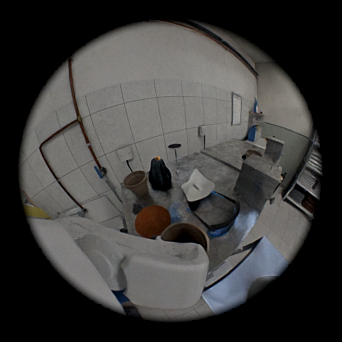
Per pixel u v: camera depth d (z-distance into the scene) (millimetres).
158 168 410
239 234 206
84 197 487
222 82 591
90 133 372
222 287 138
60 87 147
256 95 992
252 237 776
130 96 388
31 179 183
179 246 86
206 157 636
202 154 738
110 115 388
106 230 94
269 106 920
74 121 276
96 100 308
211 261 166
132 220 316
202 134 724
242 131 1135
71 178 393
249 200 286
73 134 316
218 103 684
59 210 383
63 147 304
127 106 409
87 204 507
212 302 94
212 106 671
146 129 528
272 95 740
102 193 555
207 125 744
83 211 486
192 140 740
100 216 606
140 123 493
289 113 610
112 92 330
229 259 669
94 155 413
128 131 481
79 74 176
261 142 1171
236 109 837
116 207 666
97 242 51
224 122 838
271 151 499
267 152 538
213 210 305
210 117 718
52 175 301
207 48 342
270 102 857
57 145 276
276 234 615
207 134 753
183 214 317
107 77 273
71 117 271
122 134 471
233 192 350
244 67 576
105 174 517
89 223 94
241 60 496
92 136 385
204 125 728
